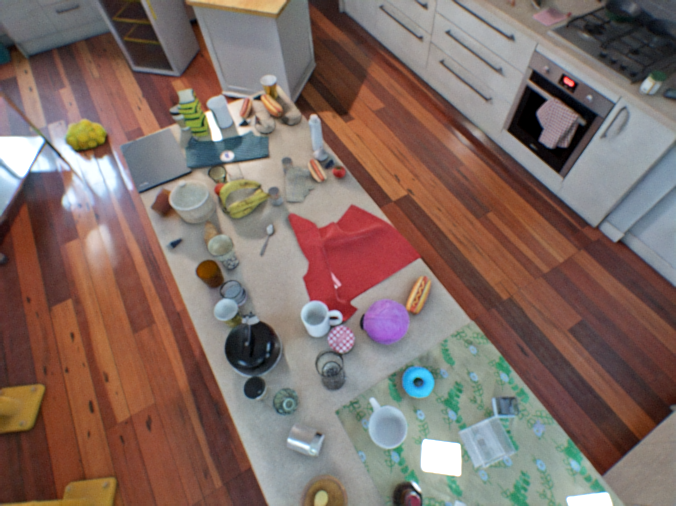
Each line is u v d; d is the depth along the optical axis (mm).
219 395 2050
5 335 2239
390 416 1142
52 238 2589
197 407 2020
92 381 2096
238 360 1152
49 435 1959
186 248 1474
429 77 3337
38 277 2435
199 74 3510
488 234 2562
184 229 1520
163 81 3463
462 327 1296
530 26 2240
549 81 2305
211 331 1300
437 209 2675
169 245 1471
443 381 1204
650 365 2103
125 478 1856
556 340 2182
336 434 1131
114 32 3221
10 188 2580
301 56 3168
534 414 1151
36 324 2271
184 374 2109
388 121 3150
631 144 2054
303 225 1511
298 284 1388
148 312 2302
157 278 2421
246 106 1852
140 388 2074
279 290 1377
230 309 1313
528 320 2246
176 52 3373
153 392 2062
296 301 1353
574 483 1058
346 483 1066
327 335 1288
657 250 2350
